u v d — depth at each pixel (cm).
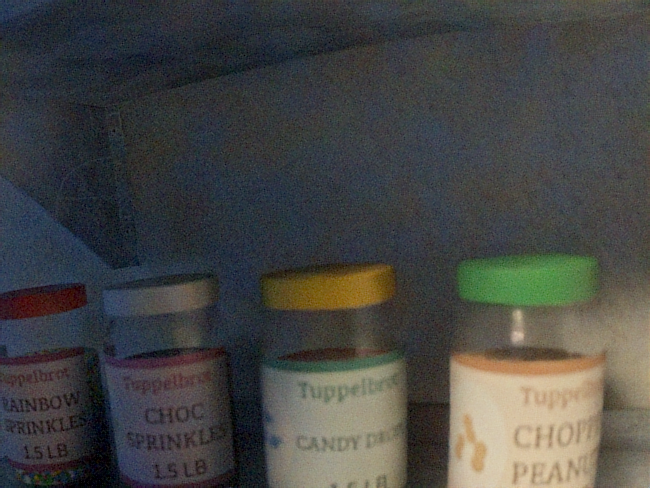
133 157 62.4
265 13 36.7
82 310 71.0
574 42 35.4
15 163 52.1
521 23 37.1
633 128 34.2
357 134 48.5
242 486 48.0
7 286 77.5
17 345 78.8
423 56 43.4
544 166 39.6
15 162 52.1
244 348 59.8
